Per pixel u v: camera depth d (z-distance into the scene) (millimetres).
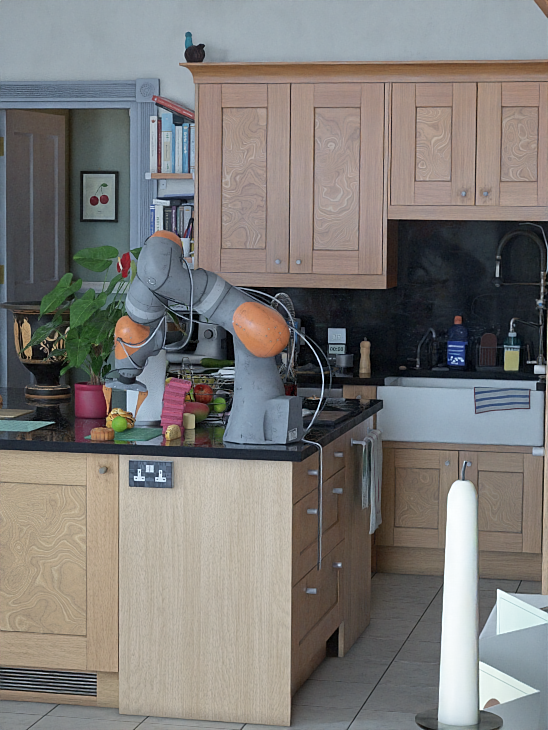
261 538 5877
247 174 8617
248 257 8642
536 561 8219
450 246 8746
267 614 5894
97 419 6576
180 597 5956
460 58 8680
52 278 10268
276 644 5896
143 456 5943
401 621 7414
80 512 6016
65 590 6051
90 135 10894
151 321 6011
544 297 8554
